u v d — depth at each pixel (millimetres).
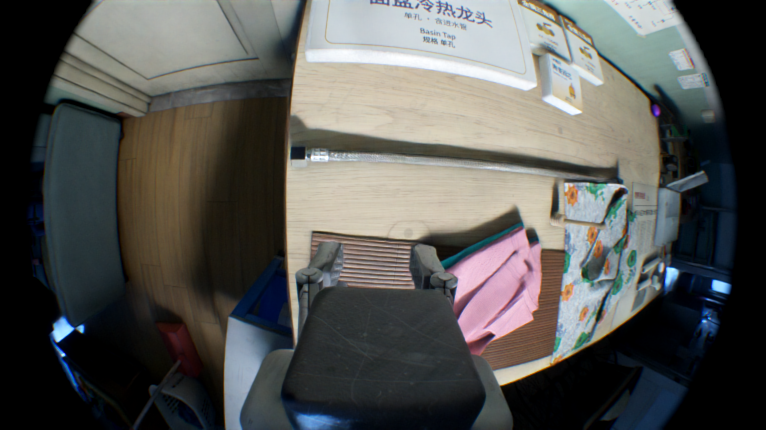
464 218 337
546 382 1395
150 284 886
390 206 317
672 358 884
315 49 213
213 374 971
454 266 312
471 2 236
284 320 712
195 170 911
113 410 374
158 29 387
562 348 399
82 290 438
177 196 901
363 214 312
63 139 317
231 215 958
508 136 341
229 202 953
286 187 294
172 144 876
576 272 384
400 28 225
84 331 719
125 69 487
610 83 394
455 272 309
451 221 333
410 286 327
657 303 1870
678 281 2179
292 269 301
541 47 281
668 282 1943
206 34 514
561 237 375
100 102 485
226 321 977
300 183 296
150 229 877
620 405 534
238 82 916
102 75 407
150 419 630
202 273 945
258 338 449
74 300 366
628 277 405
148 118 830
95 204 592
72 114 342
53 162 275
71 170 403
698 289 1685
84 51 216
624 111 408
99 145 581
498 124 337
